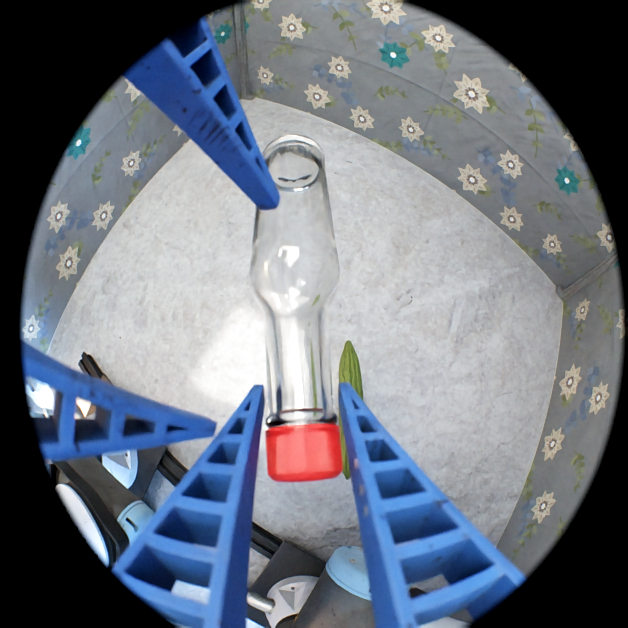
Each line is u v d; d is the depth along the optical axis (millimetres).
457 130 436
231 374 433
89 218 404
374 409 434
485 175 478
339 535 375
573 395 374
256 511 377
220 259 484
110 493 184
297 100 590
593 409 293
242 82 578
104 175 385
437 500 54
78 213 364
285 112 617
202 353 438
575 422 335
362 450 73
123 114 333
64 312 429
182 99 51
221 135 65
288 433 91
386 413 434
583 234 369
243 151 71
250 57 501
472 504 394
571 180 312
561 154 292
